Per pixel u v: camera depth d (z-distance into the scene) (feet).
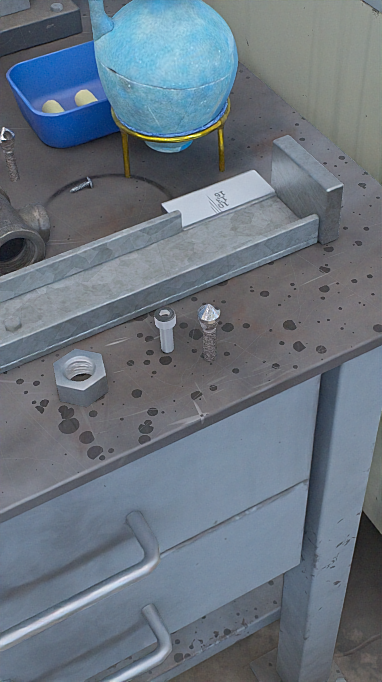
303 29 2.998
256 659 3.886
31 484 1.657
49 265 1.956
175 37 1.969
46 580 2.123
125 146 2.206
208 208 2.139
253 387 1.794
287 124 2.411
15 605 2.127
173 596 2.519
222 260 1.954
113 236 2.005
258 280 2.004
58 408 1.776
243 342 1.878
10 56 2.708
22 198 2.236
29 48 2.736
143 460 1.993
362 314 1.920
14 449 1.712
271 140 2.364
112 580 1.994
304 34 3.004
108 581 1.994
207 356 1.833
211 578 2.565
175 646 3.325
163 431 1.728
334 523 2.727
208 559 2.476
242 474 2.258
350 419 2.338
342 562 2.969
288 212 2.130
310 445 2.337
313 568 2.896
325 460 2.457
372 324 1.899
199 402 1.773
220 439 2.097
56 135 2.311
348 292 1.967
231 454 2.166
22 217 2.028
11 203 2.224
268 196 2.164
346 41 2.805
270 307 1.945
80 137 2.346
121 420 1.750
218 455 2.139
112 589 1.988
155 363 1.847
